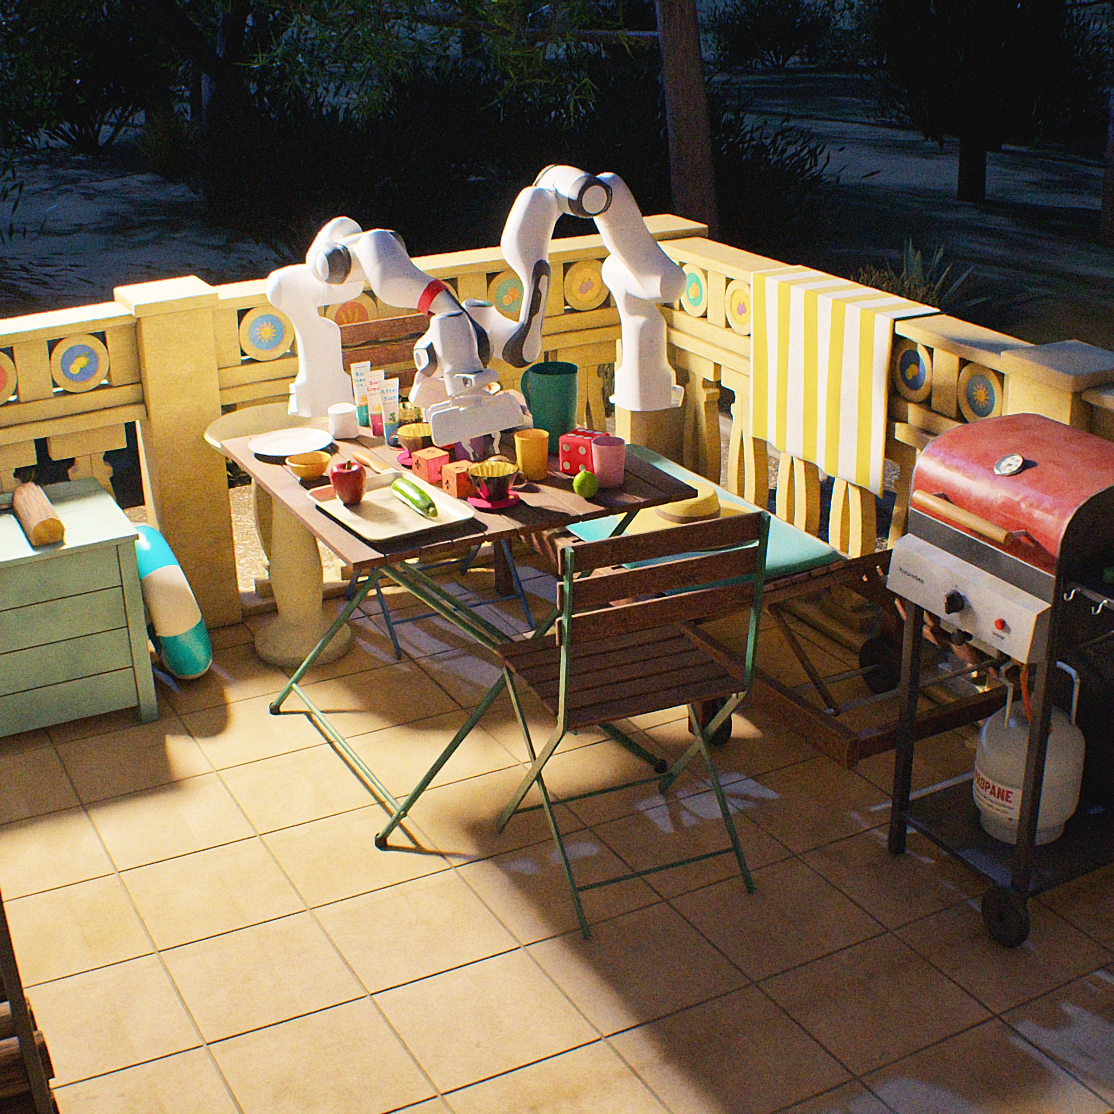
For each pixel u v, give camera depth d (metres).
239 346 4.534
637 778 3.874
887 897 3.377
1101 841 3.332
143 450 4.579
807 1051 2.922
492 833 3.659
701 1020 3.020
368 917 3.360
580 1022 3.024
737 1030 2.988
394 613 4.793
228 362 4.534
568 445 3.660
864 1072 2.860
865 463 4.246
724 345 4.792
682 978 3.144
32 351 4.252
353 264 3.715
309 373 4.116
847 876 3.456
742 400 4.811
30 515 3.958
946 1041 2.927
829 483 5.755
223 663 4.502
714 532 3.085
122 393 4.402
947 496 3.126
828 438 4.339
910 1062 2.877
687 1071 2.883
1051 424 3.226
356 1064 2.918
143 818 3.736
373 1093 2.842
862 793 3.777
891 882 3.428
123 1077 2.877
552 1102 2.814
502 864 3.540
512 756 3.992
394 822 3.610
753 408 4.653
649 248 3.956
